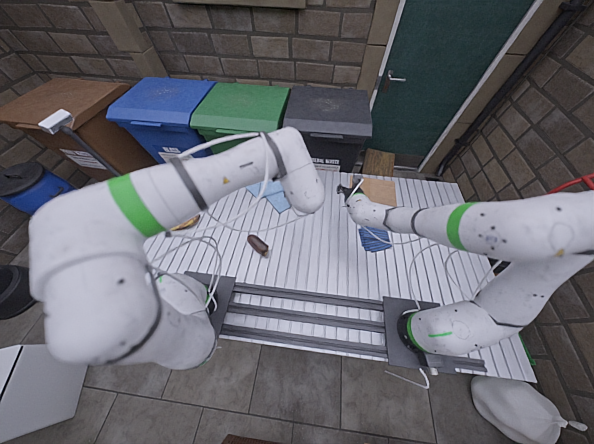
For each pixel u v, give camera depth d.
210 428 1.249
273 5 1.362
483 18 1.331
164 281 0.620
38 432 1.225
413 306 0.824
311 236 1.061
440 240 0.509
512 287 0.525
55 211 0.285
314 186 0.490
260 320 0.829
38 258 0.251
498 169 1.719
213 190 0.396
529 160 1.469
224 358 1.446
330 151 1.464
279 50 1.610
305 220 1.102
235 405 1.309
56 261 0.245
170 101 1.410
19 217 1.832
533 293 0.495
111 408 1.292
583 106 1.191
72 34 1.536
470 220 0.419
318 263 0.980
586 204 0.345
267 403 1.318
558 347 1.184
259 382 1.376
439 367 0.714
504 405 1.128
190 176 0.362
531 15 1.281
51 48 1.639
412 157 2.358
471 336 0.554
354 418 1.284
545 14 1.265
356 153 1.456
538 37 1.357
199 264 0.958
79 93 1.456
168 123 1.335
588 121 1.161
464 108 1.811
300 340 0.764
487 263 0.980
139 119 1.340
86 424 1.248
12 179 1.556
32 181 1.542
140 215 0.329
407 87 1.739
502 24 1.344
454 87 1.695
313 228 1.074
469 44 1.451
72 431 1.230
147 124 1.329
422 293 0.898
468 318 0.578
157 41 1.656
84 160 1.641
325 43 1.537
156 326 0.292
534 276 0.478
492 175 1.771
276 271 0.943
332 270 0.950
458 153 2.217
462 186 2.124
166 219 0.358
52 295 0.236
